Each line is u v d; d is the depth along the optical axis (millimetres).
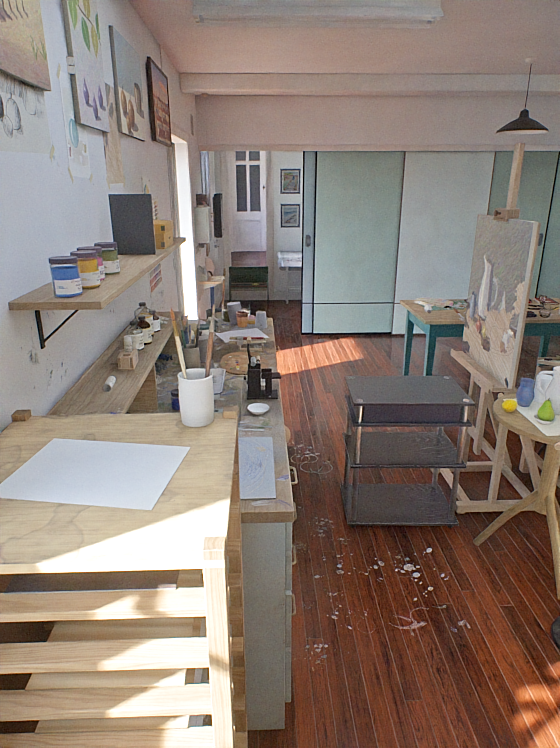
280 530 1553
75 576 961
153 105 3099
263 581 1614
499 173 5972
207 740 1029
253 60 3968
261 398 2284
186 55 3806
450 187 5975
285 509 1515
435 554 2693
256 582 1615
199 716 1315
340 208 6042
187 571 1302
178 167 4820
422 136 5725
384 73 4456
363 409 2836
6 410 1320
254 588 1622
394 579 2524
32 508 946
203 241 5245
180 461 1101
